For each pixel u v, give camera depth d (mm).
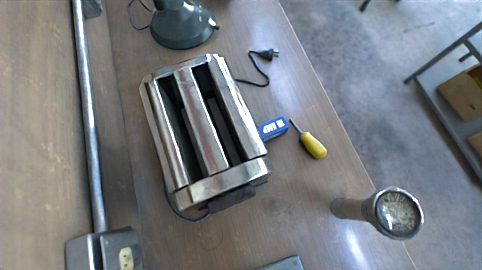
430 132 1442
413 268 404
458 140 1324
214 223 431
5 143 220
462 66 1490
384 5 1806
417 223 267
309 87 530
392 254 412
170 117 321
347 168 465
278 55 561
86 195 309
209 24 566
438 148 1406
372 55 1644
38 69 295
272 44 572
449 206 1291
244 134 295
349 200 378
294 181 457
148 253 415
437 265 1192
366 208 307
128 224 389
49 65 319
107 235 268
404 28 1726
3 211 199
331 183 455
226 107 310
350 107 1504
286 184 455
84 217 292
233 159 385
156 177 461
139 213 438
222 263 408
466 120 1347
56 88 318
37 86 284
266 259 410
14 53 265
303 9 1796
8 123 230
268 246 417
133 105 517
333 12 1784
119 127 472
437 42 1680
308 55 1647
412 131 1445
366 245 417
